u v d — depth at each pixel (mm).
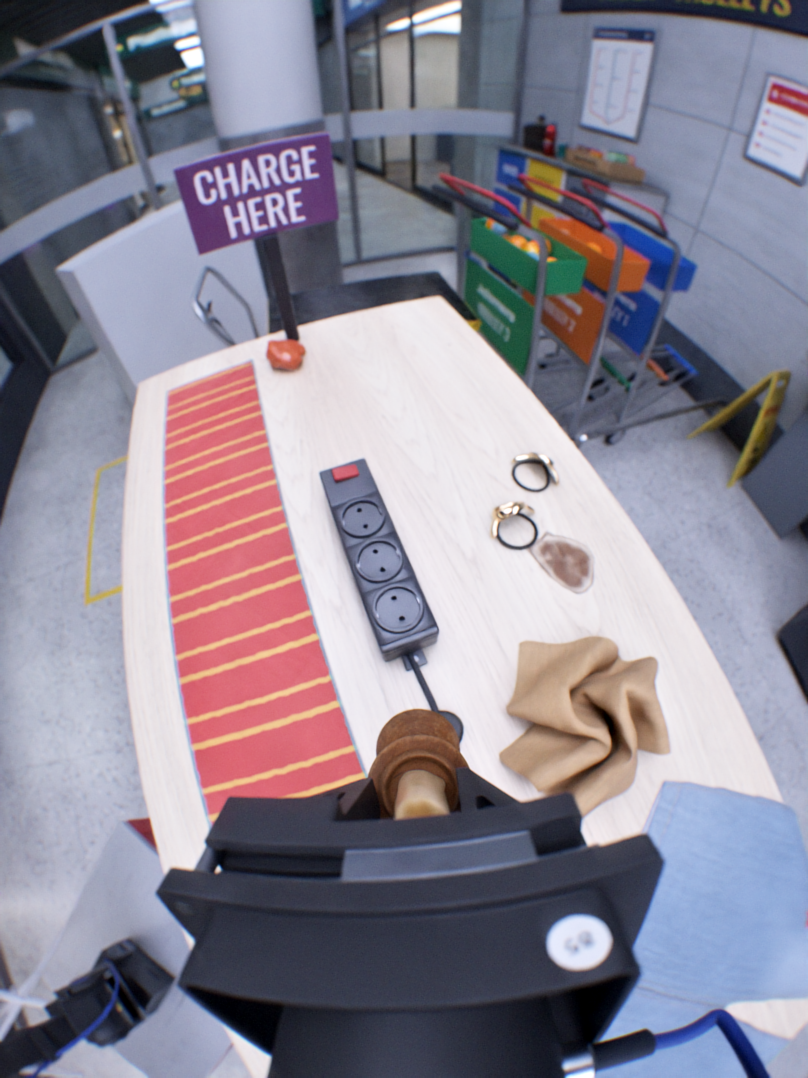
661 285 1131
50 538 1590
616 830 284
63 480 1784
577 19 1057
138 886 382
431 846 71
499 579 416
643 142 1376
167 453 523
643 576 412
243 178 390
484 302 1332
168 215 1206
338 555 434
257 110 1092
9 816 925
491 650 379
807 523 1471
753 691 1169
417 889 58
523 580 415
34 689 1211
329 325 673
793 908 198
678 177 1339
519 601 403
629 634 380
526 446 510
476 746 334
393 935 51
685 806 284
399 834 73
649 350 1326
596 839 282
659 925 226
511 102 1993
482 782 117
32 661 1272
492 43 1690
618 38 977
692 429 1863
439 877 61
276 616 399
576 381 2030
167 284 1408
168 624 395
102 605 1412
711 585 1404
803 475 1279
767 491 1504
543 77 1601
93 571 1493
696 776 300
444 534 445
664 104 1102
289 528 452
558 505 462
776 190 917
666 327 1964
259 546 441
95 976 211
